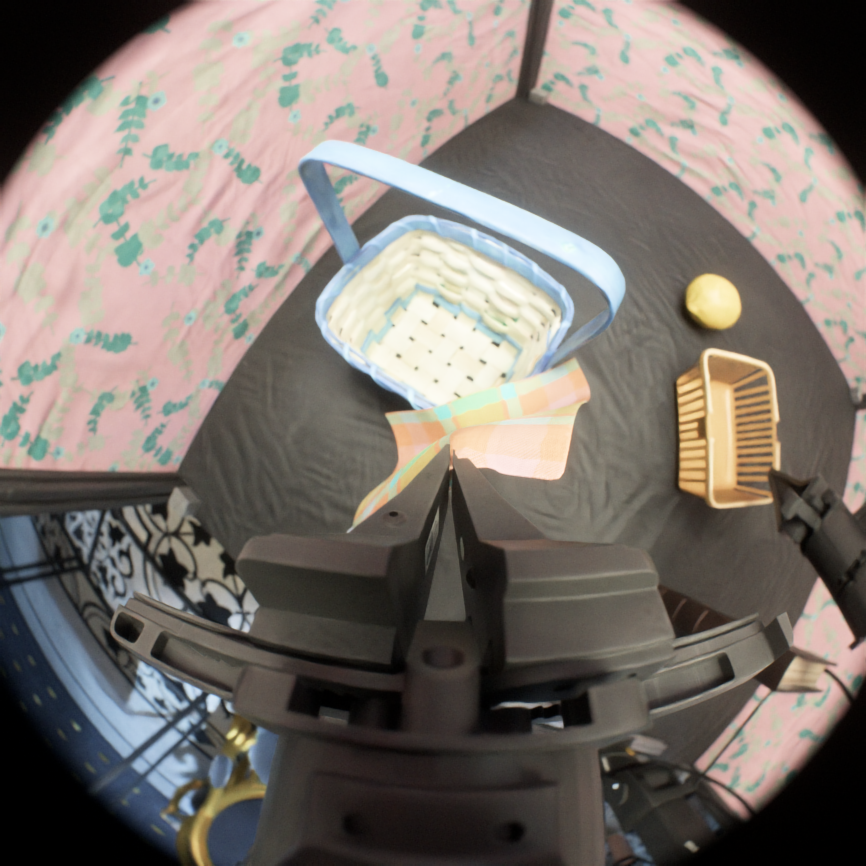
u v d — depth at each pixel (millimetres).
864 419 302
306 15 97
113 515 1171
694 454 341
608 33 191
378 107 251
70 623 1119
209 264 241
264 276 319
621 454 348
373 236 381
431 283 337
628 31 167
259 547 50
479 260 281
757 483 336
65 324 134
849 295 228
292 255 335
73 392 168
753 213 316
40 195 58
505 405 229
